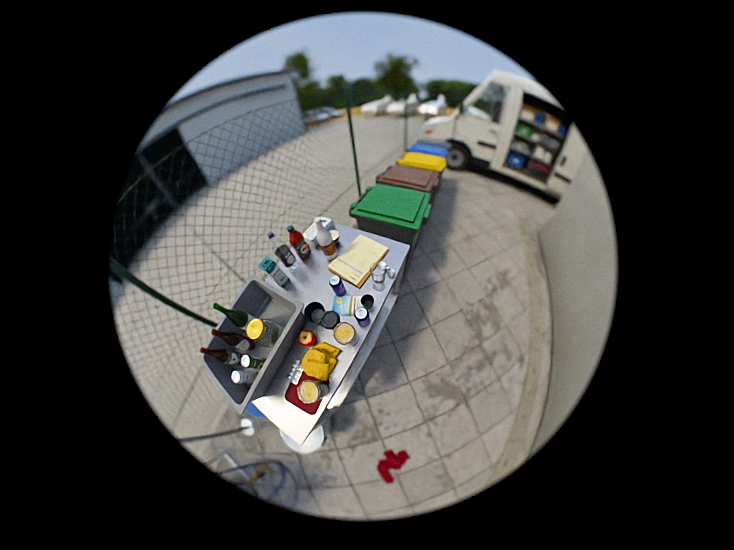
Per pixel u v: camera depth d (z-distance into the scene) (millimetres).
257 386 444
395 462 761
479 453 658
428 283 1709
